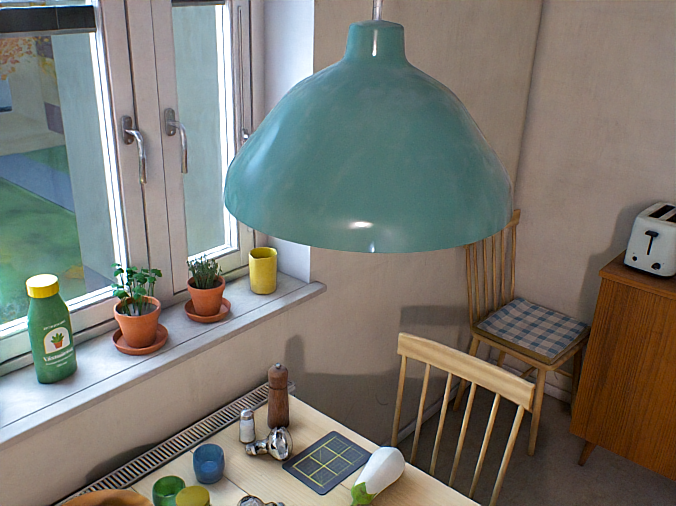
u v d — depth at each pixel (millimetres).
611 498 2493
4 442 1317
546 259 2891
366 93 735
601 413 2450
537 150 2770
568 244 2803
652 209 2304
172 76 1628
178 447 1661
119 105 1543
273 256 1873
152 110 1609
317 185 709
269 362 1951
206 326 1739
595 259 2744
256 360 1903
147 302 1624
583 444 2767
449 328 2805
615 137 2547
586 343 2715
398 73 761
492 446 2737
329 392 2245
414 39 2020
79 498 1329
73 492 1542
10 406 1414
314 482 1488
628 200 2585
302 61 1742
